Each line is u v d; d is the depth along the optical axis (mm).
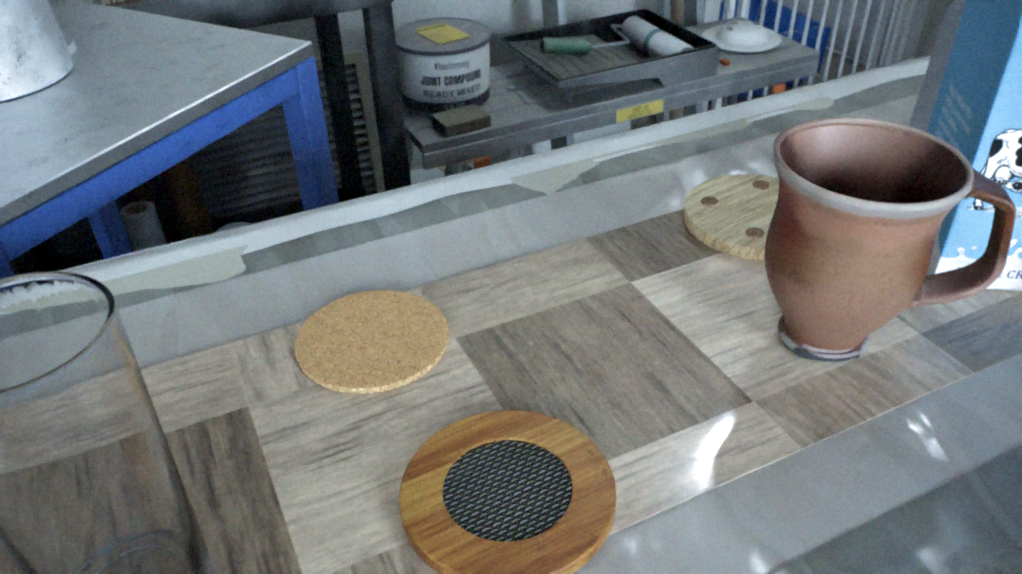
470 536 359
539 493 379
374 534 373
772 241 432
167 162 765
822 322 427
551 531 360
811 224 400
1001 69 432
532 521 366
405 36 1685
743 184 599
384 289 525
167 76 829
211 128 804
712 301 505
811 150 441
